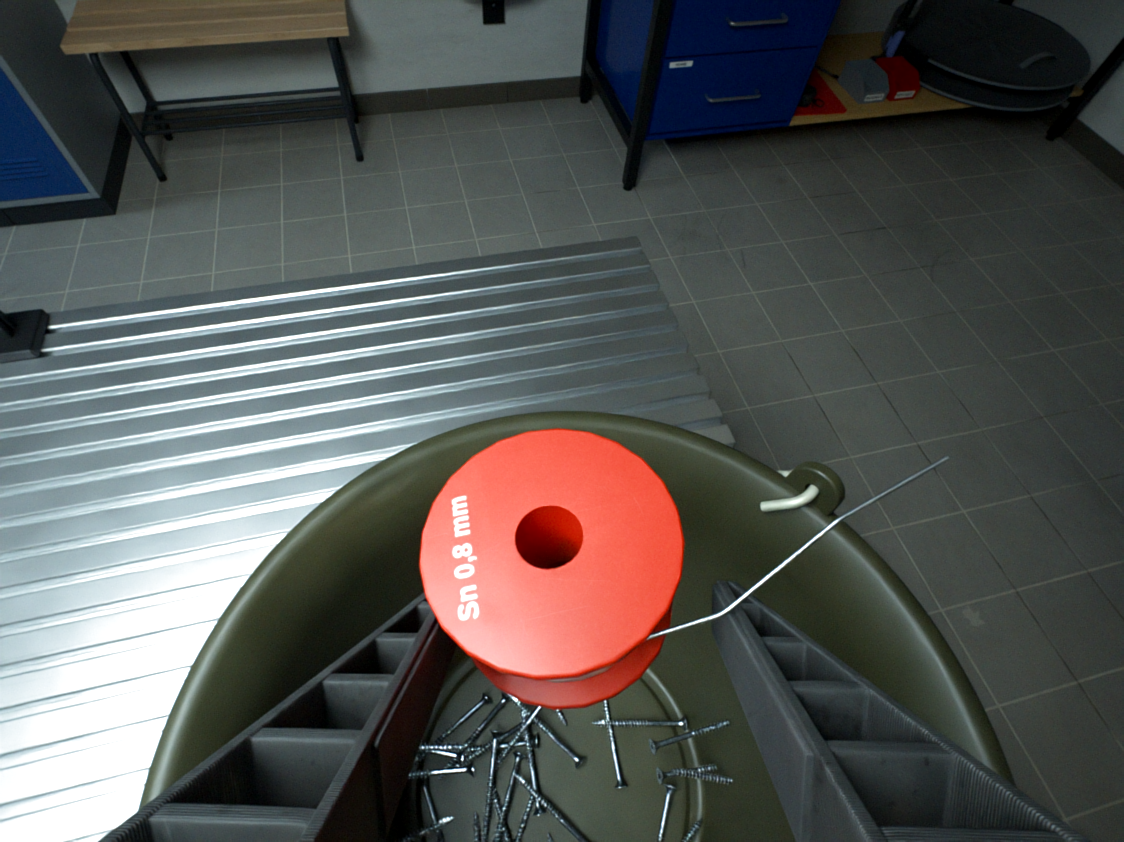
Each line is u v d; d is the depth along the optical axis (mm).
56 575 473
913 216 2113
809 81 2198
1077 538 1453
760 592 308
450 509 123
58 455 541
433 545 119
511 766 411
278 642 247
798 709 83
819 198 2145
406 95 2272
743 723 361
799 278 1911
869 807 75
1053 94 2216
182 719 215
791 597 290
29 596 464
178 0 1810
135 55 1963
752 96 1886
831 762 72
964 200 2178
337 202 2011
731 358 1715
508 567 114
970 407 1658
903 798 75
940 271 1961
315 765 80
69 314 620
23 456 530
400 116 2306
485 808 397
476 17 2113
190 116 2151
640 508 118
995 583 1381
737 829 357
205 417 559
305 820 65
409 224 1967
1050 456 1581
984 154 2348
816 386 1674
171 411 575
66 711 422
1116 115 2250
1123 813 1140
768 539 286
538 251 705
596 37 2203
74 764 405
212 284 1780
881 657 255
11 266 1782
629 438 294
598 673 129
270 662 243
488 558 116
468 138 2247
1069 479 1544
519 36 2201
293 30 1743
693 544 323
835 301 1862
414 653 101
